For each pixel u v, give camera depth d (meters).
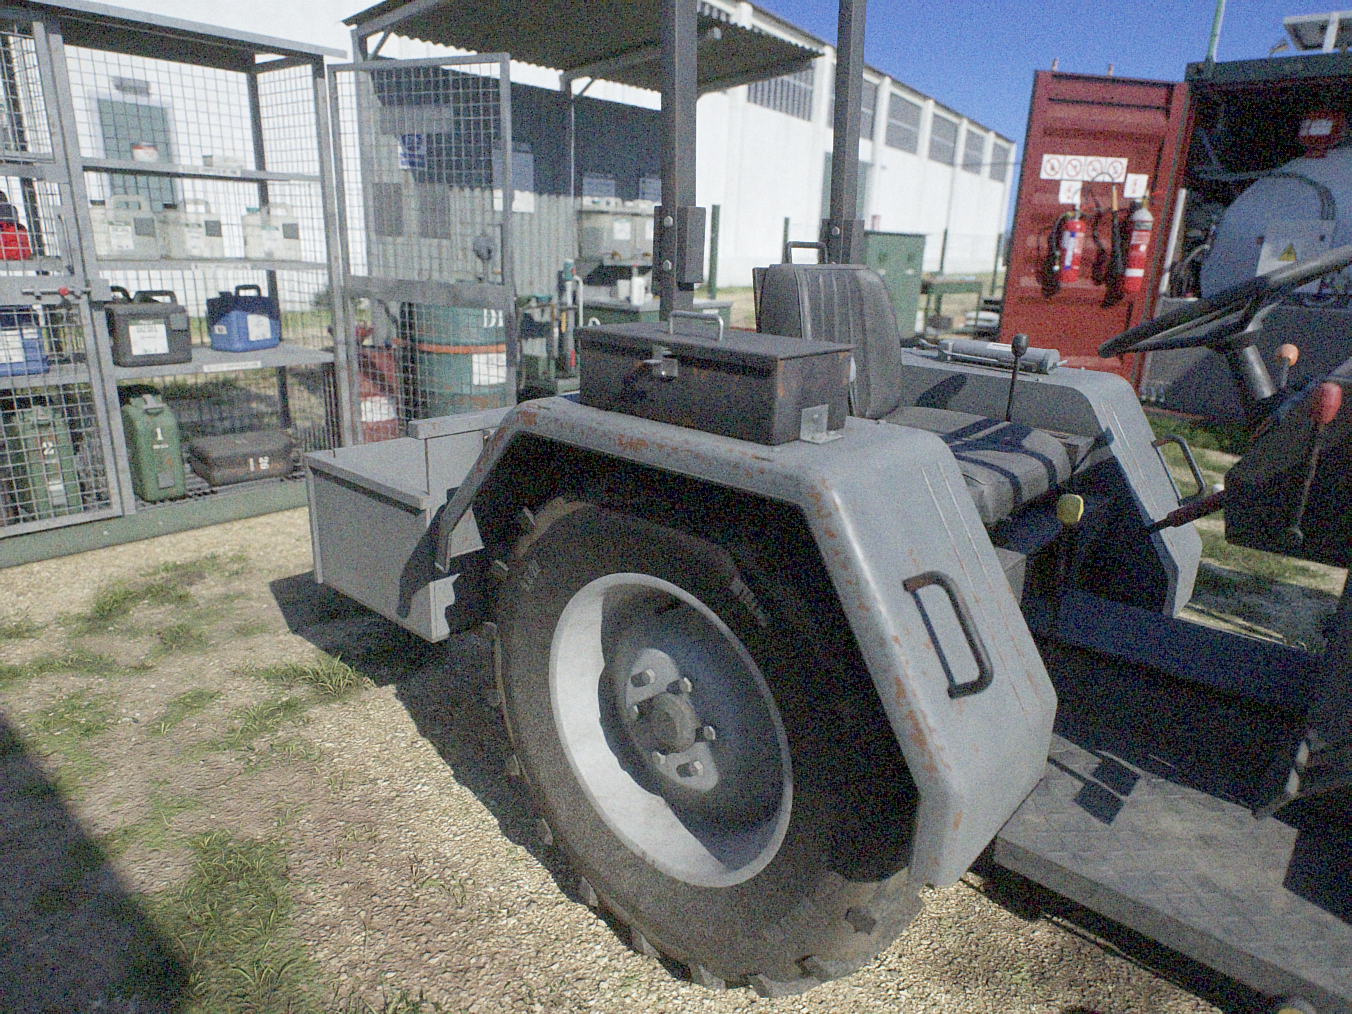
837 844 1.258
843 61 1.981
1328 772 1.271
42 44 3.011
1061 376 2.013
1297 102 7.063
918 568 1.173
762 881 1.399
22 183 3.585
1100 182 6.125
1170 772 1.389
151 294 3.629
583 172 5.834
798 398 1.236
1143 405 6.867
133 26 3.225
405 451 2.418
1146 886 1.136
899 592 1.123
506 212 3.505
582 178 5.859
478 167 5.228
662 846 1.592
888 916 1.245
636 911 1.608
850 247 2.066
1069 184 6.088
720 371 1.247
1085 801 1.307
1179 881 1.148
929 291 11.093
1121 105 5.985
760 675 1.318
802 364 1.224
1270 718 1.353
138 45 3.778
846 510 1.108
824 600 1.216
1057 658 1.553
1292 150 9.697
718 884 1.476
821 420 1.292
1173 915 1.088
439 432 1.881
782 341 1.331
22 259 3.120
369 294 3.947
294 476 4.214
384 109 3.667
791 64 5.584
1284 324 6.211
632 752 1.721
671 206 1.631
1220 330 1.345
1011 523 1.645
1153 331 1.284
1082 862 1.176
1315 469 1.131
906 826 1.193
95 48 3.668
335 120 3.787
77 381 3.380
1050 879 1.184
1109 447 1.843
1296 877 1.164
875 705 1.191
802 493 1.127
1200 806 1.306
